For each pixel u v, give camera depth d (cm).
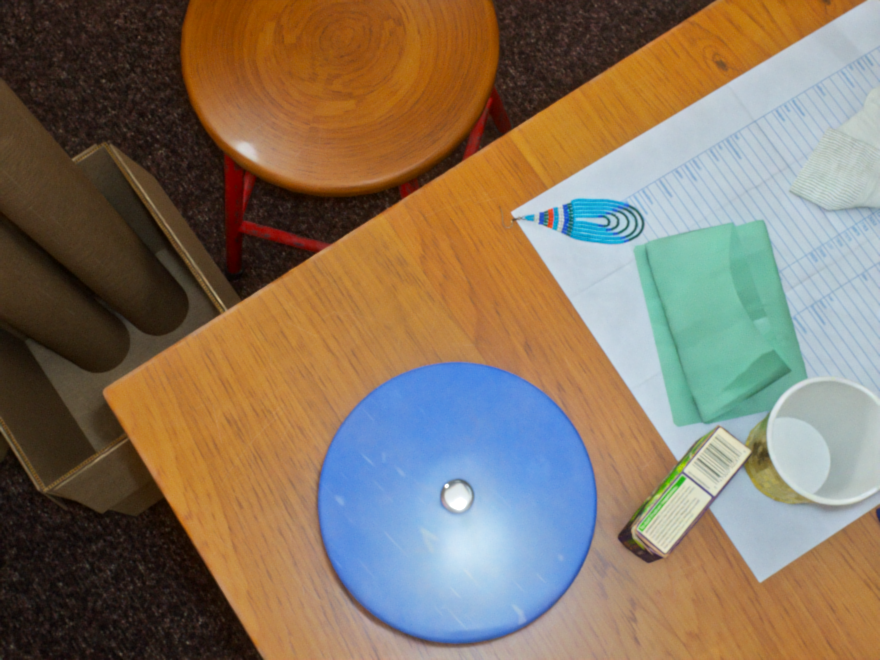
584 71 163.1
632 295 77.1
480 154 79.8
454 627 64.9
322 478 67.1
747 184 79.0
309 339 76.6
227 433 75.1
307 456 74.7
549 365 76.1
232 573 72.9
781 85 80.8
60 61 164.3
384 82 111.9
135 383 76.0
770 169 79.2
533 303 77.1
